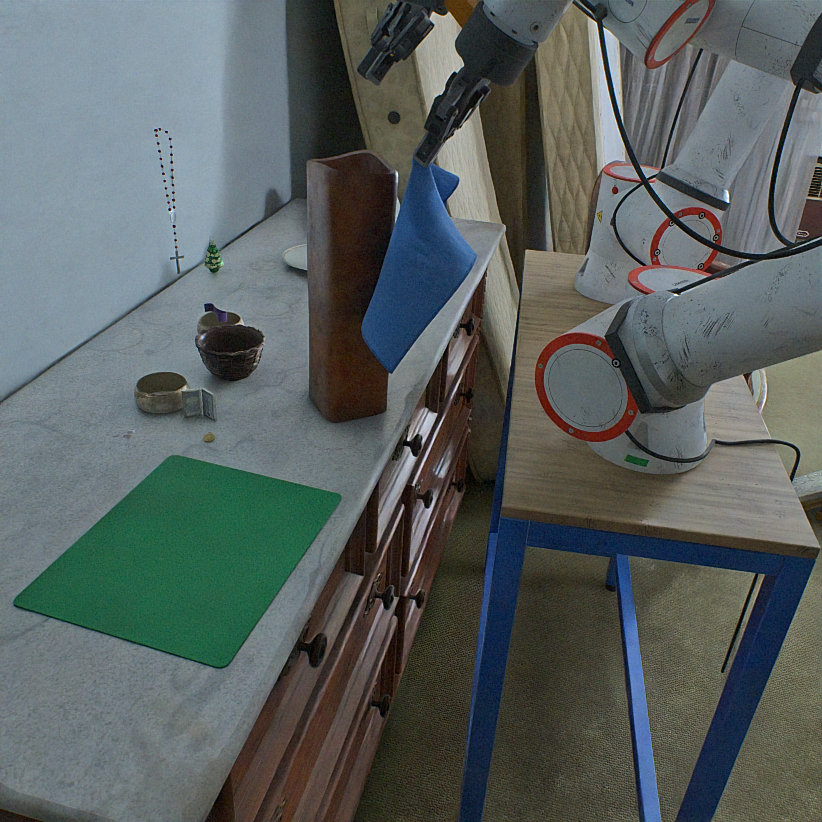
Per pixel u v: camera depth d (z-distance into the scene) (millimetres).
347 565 1086
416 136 1871
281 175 1930
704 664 1817
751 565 873
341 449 1027
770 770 1587
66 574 801
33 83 1066
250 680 702
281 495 933
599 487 921
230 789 721
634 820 1480
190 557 832
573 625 1900
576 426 827
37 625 743
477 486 2368
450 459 1833
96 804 596
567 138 2491
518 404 1079
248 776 820
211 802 612
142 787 609
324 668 1033
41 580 792
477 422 2226
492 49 791
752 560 869
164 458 988
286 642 743
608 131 2732
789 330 669
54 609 759
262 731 852
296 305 1419
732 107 1158
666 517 879
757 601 925
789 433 2736
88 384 1136
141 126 1325
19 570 805
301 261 1590
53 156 1128
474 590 1985
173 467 970
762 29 731
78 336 1256
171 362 1207
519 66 810
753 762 1601
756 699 966
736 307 694
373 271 993
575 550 1962
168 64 1372
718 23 754
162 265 1465
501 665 1002
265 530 877
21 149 1065
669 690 1747
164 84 1371
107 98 1225
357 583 1100
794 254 658
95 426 1042
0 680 688
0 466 955
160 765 626
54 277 1175
